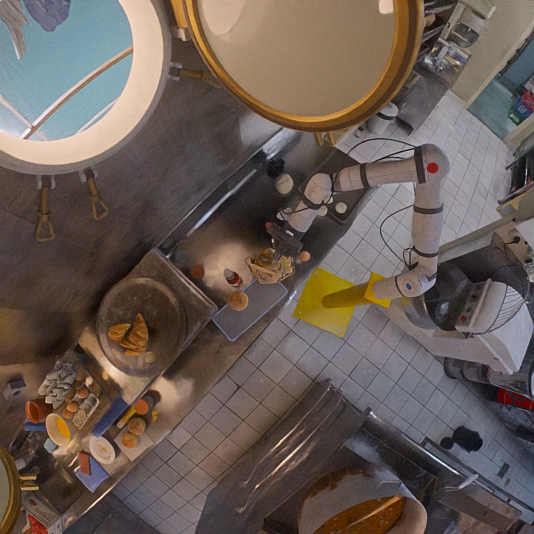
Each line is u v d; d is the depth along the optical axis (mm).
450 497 714
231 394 1703
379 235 2015
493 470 1346
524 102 2149
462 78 2208
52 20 498
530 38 1776
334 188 625
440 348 1478
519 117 2478
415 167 459
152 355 746
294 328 1828
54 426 594
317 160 1171
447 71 1531
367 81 279
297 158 1174
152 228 844
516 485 1216
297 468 920
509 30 1156
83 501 710
